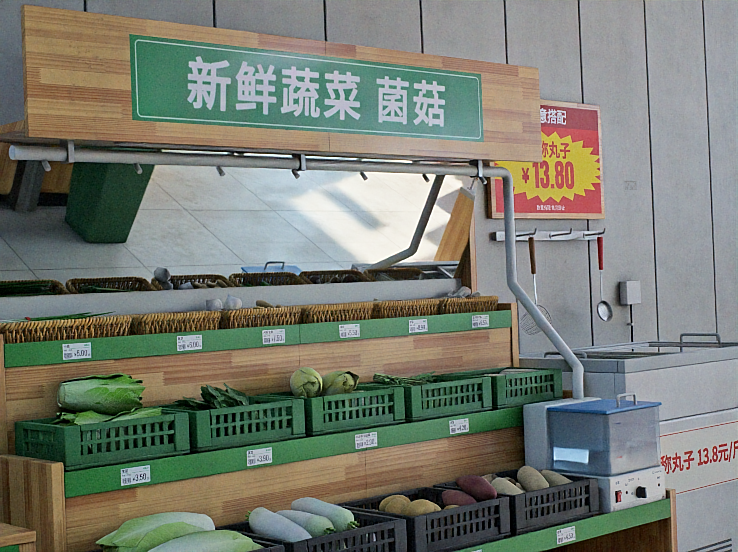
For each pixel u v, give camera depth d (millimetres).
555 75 4646
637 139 4970
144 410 2975
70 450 2769
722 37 5398
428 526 3045
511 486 3365
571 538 3366
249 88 3223
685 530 4063
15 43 3221
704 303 5247
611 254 4837
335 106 3414
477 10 4377
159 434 2927
